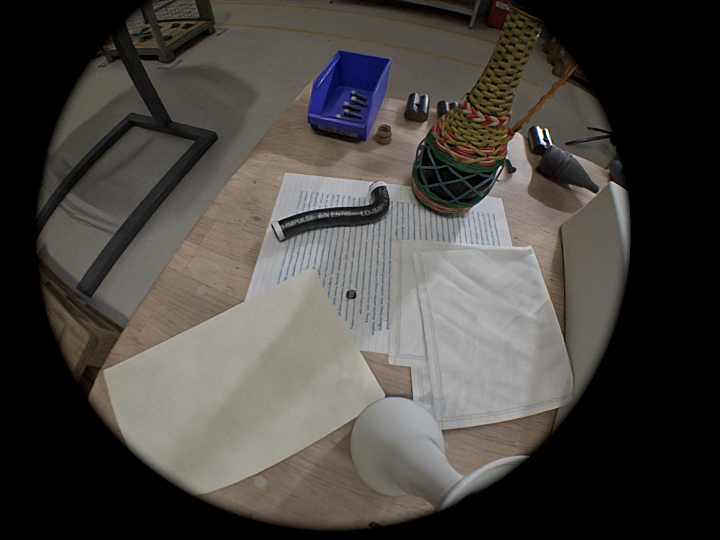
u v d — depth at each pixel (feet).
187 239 1.116
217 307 0.966
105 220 4.611
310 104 1.351
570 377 0.752
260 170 1.322
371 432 0.572
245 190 1.255
